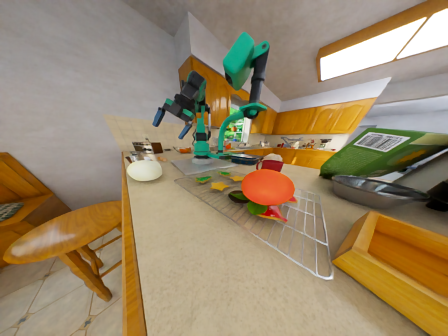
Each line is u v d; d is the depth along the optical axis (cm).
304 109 226.4
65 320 46.3
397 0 70.1
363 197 24.3
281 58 121.6
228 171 49.8
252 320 8.6
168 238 15.5
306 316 8.9
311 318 8.8
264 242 15.3
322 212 20.4
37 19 59.3
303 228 18.0
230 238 15.8
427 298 7.8
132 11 79.1
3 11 53.6
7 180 71.7
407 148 26.4
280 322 8.6
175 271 11.6
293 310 9.2
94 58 76.3
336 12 77.5
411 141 24.8
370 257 10.1
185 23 84.4
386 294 9.5
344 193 27.5
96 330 44.1
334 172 42.5
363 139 32.5
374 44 94.1
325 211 22.6
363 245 11.3
